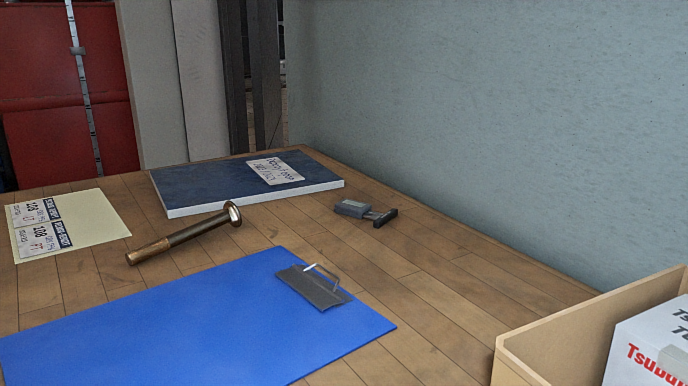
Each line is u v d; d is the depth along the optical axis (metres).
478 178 0.719
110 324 0.505
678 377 0.310
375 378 0.438
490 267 0.617
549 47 0.582
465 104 0.712
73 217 0.757
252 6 2.027
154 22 1.904
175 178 0.878
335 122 1.031
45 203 0.804
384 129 0.890
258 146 2.240
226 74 2.062
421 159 0.819
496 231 0.709
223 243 0.677
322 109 1.067
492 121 0.676
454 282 0.584
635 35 0.498
